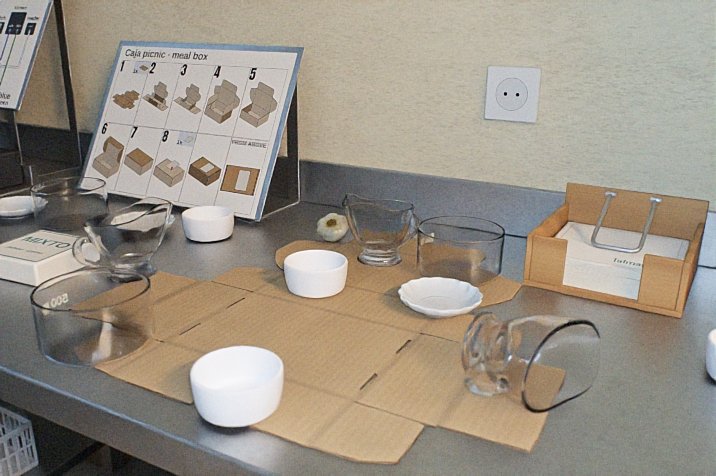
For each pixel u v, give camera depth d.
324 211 1.176
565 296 0.828
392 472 0.505
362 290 0.834
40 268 0.835
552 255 0.830
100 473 1.851
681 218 0.908
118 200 1.232
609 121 0.972
